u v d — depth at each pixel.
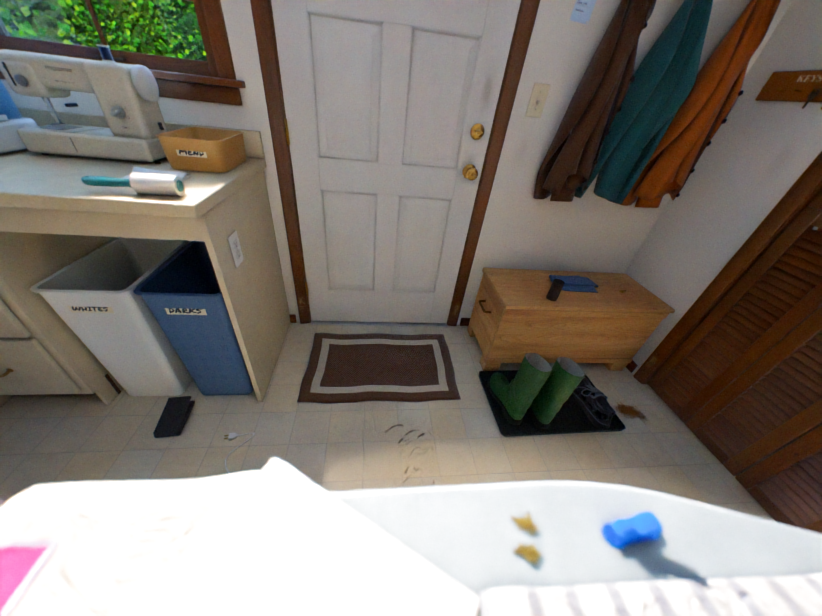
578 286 1.536
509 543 0.254
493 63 1.146
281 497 0.262
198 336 1.125
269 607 0.209
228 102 1.136
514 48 1.118
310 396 1.386
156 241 1.301
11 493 0.991
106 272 1.207
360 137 1.257
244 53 1.068
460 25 1.073
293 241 1.490
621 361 1.680
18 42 1.040
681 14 1.020
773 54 1.163
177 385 1.304
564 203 1.509
